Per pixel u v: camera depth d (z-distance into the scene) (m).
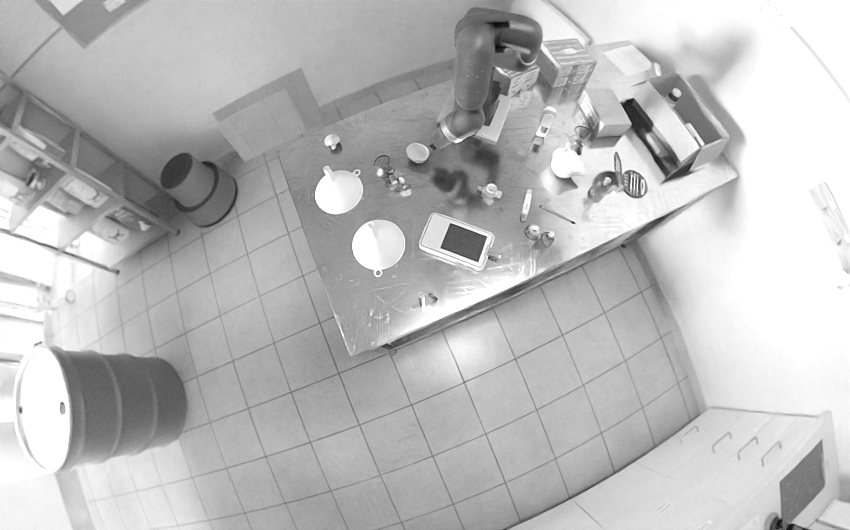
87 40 0.944
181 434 1.854
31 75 0.902
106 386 1.314
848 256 0.450
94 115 1.318
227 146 2.065
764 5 0.392
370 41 1.704
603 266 1.693
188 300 2.021
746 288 0.953
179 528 1.733
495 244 0.898
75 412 1.085
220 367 1.899
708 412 1.292
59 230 1.647
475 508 1.550
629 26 0.952
